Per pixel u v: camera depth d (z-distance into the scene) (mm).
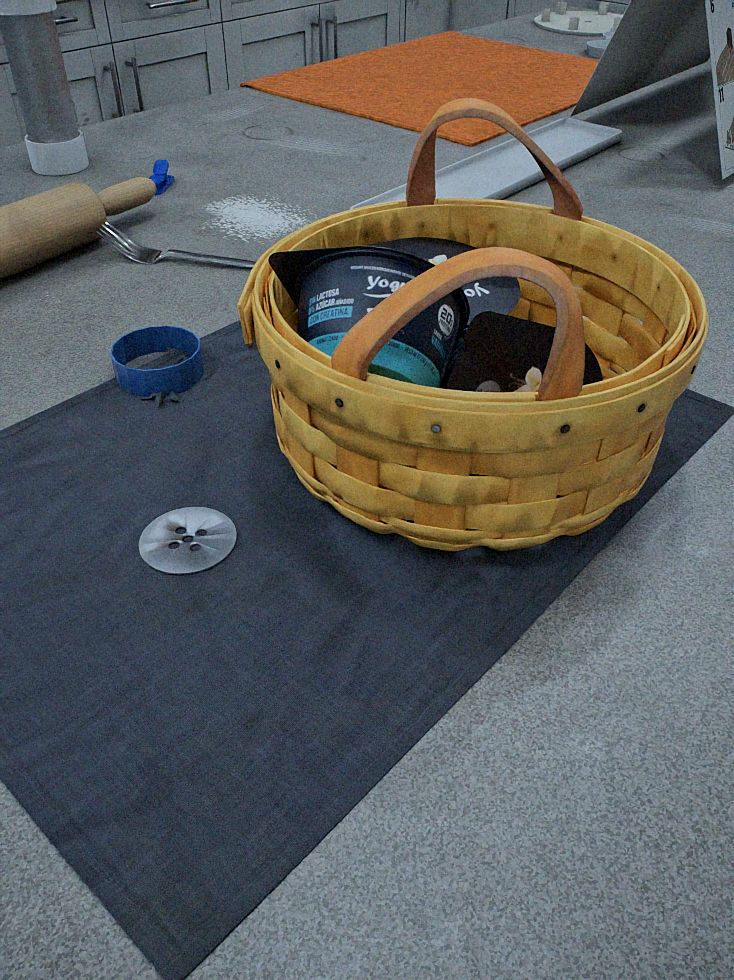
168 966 301
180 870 328
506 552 469
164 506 498
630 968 303
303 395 416
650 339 518
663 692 397
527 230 561
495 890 324
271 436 554
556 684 400
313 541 475
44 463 529
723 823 346
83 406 580
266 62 2717
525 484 412
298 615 432
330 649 415
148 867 329
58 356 633
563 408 378
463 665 408
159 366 621
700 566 463
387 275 435
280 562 462
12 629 423
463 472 406
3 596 441
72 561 461
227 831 341
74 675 401
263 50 2688
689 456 540
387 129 1081
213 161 980
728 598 445
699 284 737
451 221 567
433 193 558
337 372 393
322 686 397
